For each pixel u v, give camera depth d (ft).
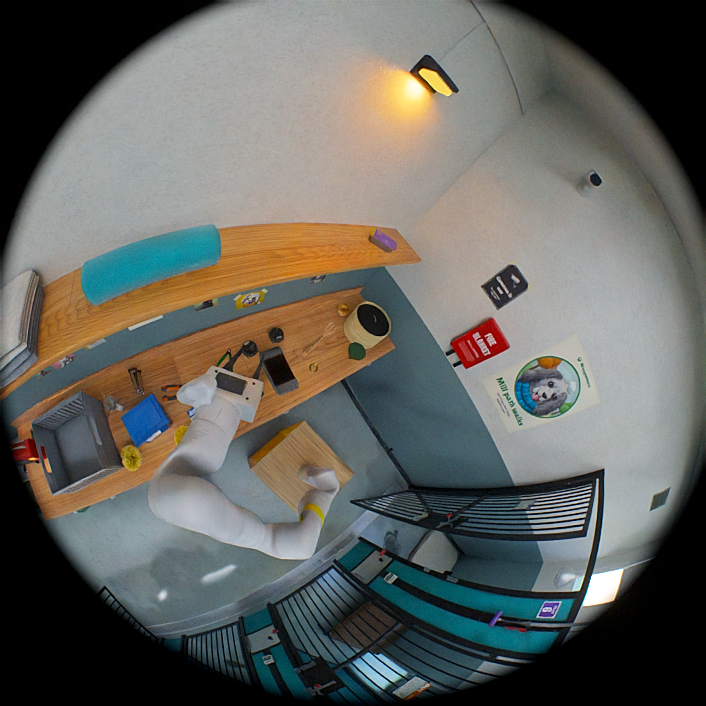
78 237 0.465
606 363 1.782
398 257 2.769
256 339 3.239
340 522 4.724
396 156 1.781
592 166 1.035
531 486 3.007
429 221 3.280
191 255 1.063
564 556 2.061
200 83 0.351
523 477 3.220
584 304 1.920
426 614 1.406
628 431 1.418
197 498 0.464
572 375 2.268
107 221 0.628
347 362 3.953
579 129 0.834
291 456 3.103
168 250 0.929
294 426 3.760
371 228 2.559
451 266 3.320
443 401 4.340
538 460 2.921
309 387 3.350
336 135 1.270
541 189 1.808
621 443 1.513
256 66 0.434
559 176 1.512
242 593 2.239
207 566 2.318
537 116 1.191
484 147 2.015
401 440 5.813
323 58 0.540
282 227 1.900
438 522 2.756
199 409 0.841
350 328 4.063
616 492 1.374
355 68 0.684
